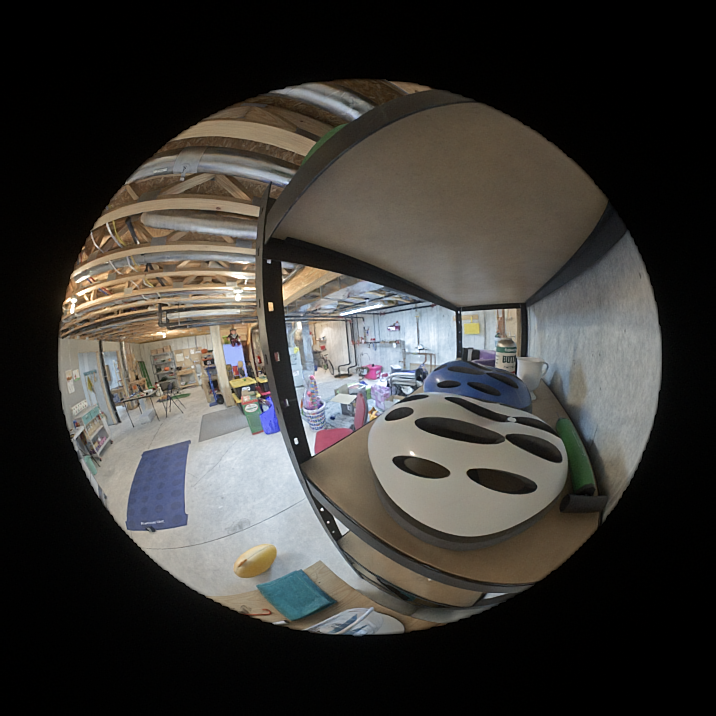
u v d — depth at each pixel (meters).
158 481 0.751
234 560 0.360
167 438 1.631
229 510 0.831
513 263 0.258
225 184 0.412
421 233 0.200
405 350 4.095
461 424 0.133
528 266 0.254
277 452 1.784
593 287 0.117
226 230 0.683
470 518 0.074
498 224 0.144
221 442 1.866
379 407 2.954
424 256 0.281
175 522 0.420
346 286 1.731
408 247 0.247
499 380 0.270
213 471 1.269
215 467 1.342
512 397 0.227
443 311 3.452
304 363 4.827
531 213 0.096
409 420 0.154
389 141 0.053
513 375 0.266
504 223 0.138
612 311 0.075
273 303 0.201
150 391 2.116
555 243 0.131
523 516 0.055
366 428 0.334
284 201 0.105
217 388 4.032
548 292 0.345
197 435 1.933
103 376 1.141
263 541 0.623
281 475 1.397
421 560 0.072
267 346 0.172
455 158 0.060
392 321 4.474
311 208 0.137
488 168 0.059
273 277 0.196
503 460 0.086
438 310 3.528
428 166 0.077
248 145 0.249
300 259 0.219
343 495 0.170
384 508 0.146
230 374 3.275
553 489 0.055
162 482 0.774
